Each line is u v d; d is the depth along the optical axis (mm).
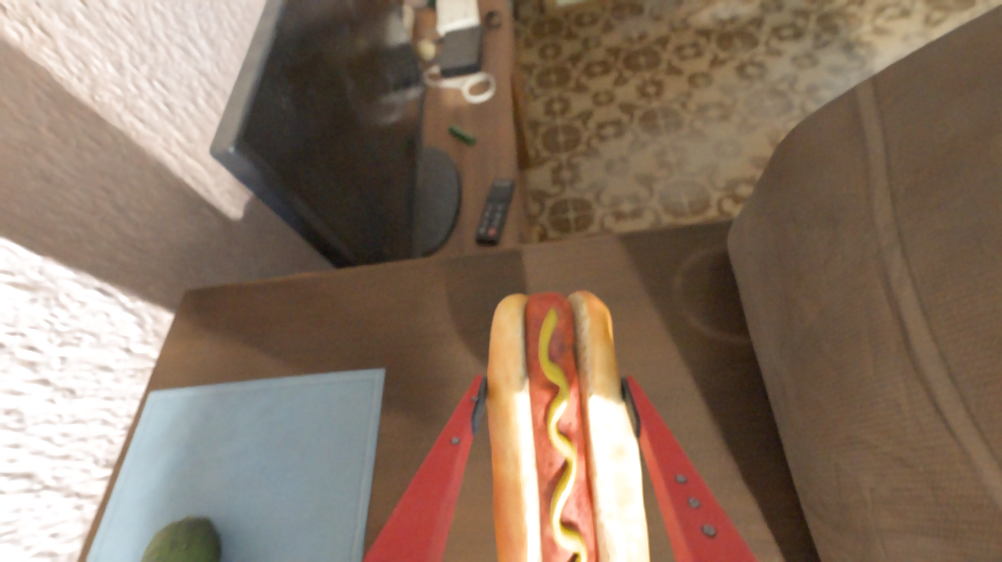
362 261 574
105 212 493
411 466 309
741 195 1416
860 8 1726
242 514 316
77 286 355
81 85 484
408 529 114
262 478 326
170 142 587
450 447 146
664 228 363
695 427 284
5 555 294
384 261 647
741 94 1631
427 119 1122
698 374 300
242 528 311
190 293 437
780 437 257
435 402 329
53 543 320
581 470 170
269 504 316
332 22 603
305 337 382
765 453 269
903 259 156
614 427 169
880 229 169
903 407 151
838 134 209
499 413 177
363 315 381
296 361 372
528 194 1457
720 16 1875
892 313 156
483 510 286
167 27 604
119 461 359
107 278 487
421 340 358
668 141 1590
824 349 192
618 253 360
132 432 370
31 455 314
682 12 1941
